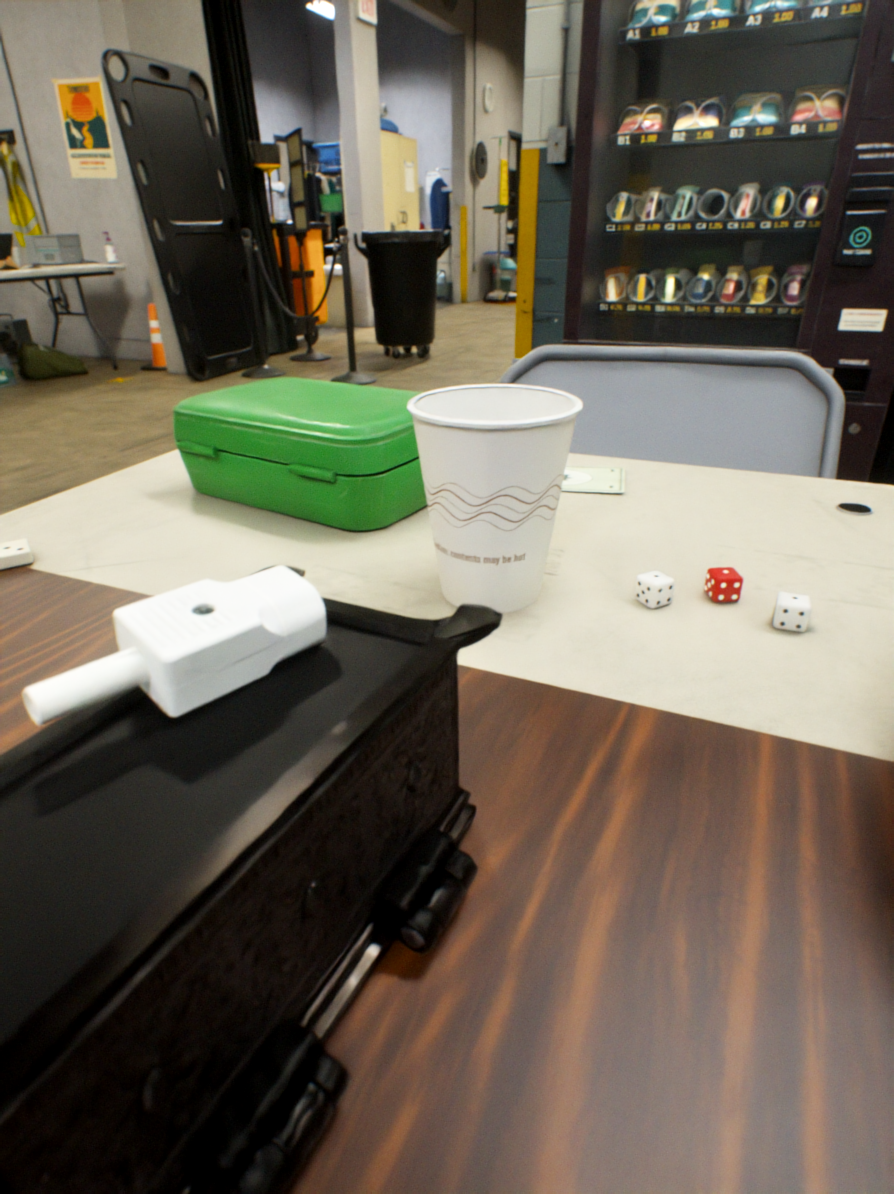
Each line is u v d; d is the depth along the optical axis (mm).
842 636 359
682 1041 181
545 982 196
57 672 340
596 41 1792
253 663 200
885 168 1673
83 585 424
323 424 471
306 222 5110
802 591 404
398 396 541
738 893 221
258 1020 161
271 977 162
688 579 420
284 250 5836
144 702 197
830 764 273
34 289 5982
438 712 216
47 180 5453
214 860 139
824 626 368
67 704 172
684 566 436
